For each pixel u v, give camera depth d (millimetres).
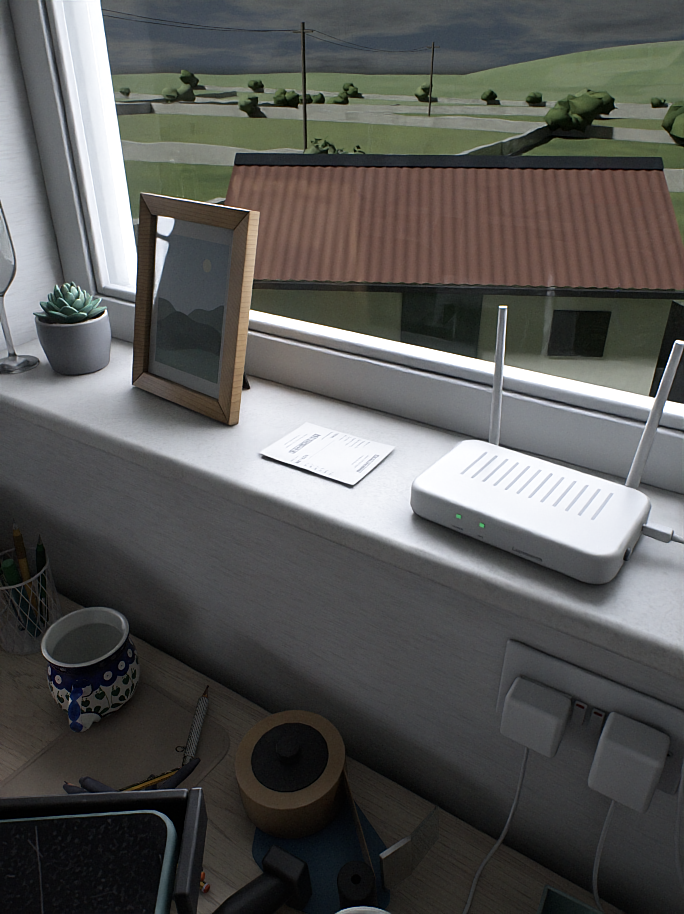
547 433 645
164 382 758
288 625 719
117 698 743
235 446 674
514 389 654
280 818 626
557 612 479
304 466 634
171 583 813
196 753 730
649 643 450
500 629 560
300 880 569
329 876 614
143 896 166
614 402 607
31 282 909
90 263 914
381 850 630
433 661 620
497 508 527
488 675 590
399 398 721
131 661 755
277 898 569
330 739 676
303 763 654
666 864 569
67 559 936
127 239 1021
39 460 862
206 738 746
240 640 783
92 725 760
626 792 502
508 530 511
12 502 954
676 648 443
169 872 172
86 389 792
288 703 783
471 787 667
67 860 174
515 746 609
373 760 738
